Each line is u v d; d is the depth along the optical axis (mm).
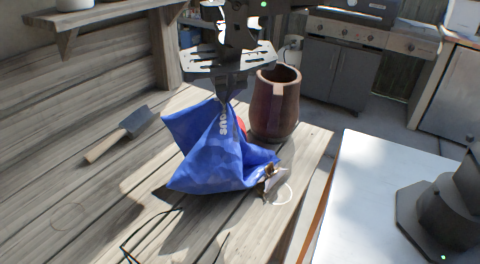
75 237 440
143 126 655
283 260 1063
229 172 471
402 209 471
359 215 471
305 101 2662
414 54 1840
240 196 530
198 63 376
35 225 445
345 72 2234
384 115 2507
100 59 675
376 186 531
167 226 467
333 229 446
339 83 2312
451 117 2058
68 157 601
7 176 536
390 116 2498
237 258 424
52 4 535
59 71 588
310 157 636
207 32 3680
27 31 510
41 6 516
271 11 293
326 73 2328
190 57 380
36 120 576
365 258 401
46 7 526
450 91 1970
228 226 473
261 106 616
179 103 821
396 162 594
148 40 795
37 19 437
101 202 501
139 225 465
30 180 532
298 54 2555
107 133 683
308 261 1304
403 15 2372
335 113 2495
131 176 562
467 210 379
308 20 2133
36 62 533
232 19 305
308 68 2393
